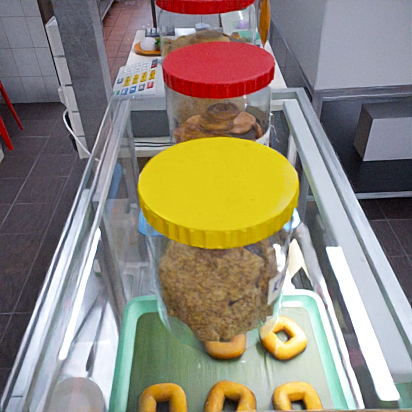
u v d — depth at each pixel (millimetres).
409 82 2028
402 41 1908
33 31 3681
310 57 2077
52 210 2793
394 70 1989
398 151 2657
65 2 1157
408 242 2446
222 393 537
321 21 1879
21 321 2119
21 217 2749
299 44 2288
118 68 4707
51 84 3974
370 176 2563
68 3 1158
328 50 1922
